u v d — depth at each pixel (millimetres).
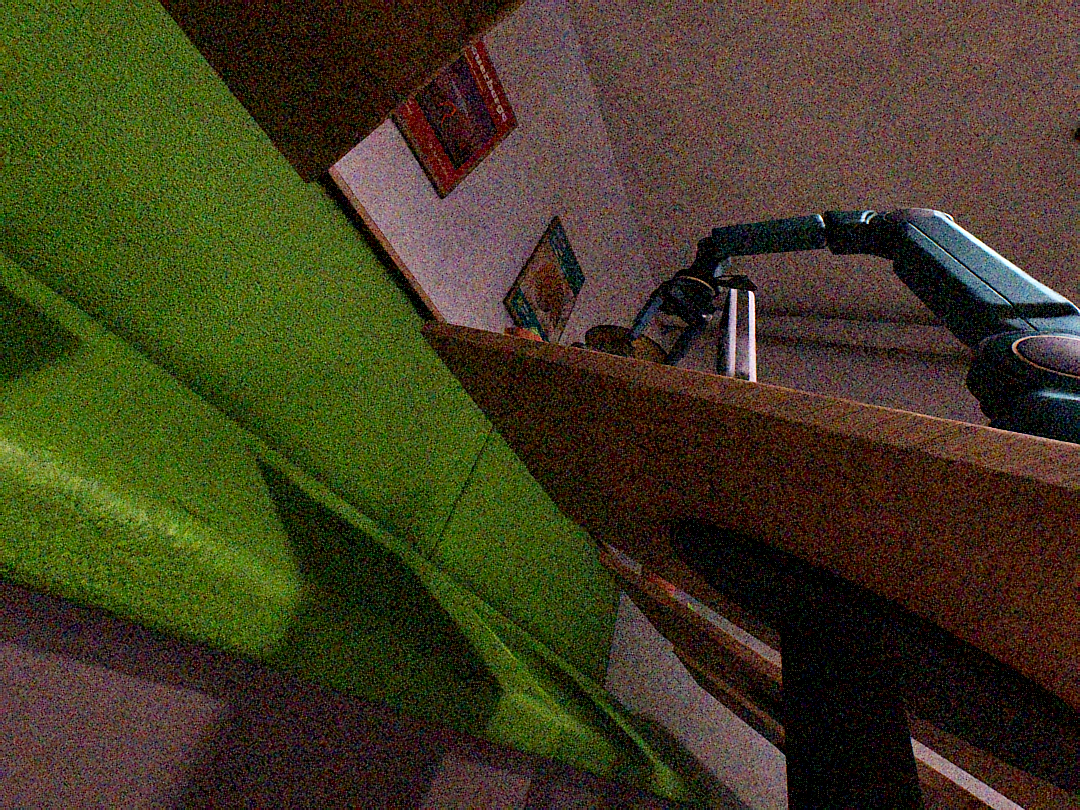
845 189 1643
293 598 266
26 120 424
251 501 332
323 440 664
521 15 1456
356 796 318
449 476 898
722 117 1740
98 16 476
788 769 220
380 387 765
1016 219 1390
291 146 275
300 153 274
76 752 201
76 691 202
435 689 357
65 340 322
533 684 565
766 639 397
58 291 433
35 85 431
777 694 560
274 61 210
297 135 256
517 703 455
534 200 1432
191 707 239
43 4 440
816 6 1333
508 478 1080
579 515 550
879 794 193
